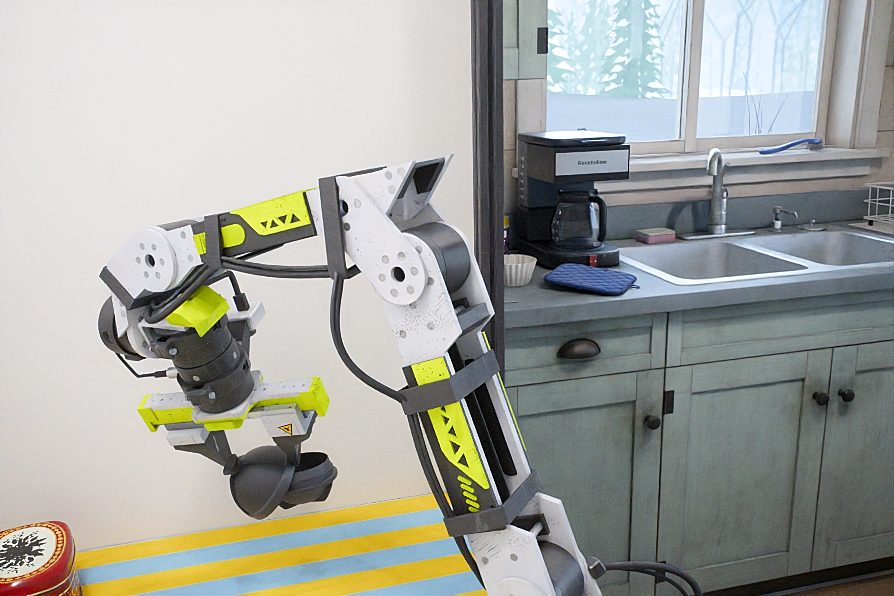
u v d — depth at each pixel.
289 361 0.965
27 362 0.885
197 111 0.869
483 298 0.599
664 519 1.961
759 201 2.489
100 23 0.824
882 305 1.988
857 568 2.264
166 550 0.948
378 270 0.569
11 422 0.896
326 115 0.907
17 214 0.846
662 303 1.769
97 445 0.928
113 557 0.937
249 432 0.973
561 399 1.801
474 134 0.948
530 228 2.147
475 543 0.592
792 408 1.993
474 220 0.979
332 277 0.580
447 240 0.578
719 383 1.906
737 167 2.446
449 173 0.962
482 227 0.958
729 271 2.308
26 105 0.824
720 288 1.809
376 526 0.986
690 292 1.783
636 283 1.872
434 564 0.906
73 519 0.941
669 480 1.937
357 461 1.022
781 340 1.924
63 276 0.873
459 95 0.942
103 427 0.925
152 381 0.927
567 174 1.947
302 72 0.888
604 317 1.739
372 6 0.891
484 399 0.628
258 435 0.977
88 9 0.818
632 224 2.391
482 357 0.605
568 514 1.892
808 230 2.442
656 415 1.880
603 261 2.019
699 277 2.344
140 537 0.969
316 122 0.905
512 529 0.574
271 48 0.874
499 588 0.585
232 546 0.952
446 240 0.577
